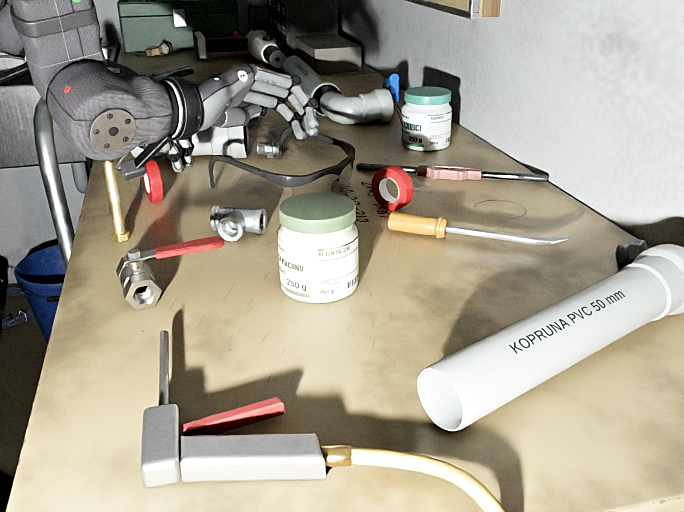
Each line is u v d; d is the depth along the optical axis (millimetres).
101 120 641
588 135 880
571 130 916
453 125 1255
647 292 585
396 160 1076
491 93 1131
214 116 739
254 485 457
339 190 954
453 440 493
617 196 836
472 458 476
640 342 604
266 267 746
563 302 562
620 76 805
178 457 453
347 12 1945
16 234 2371
